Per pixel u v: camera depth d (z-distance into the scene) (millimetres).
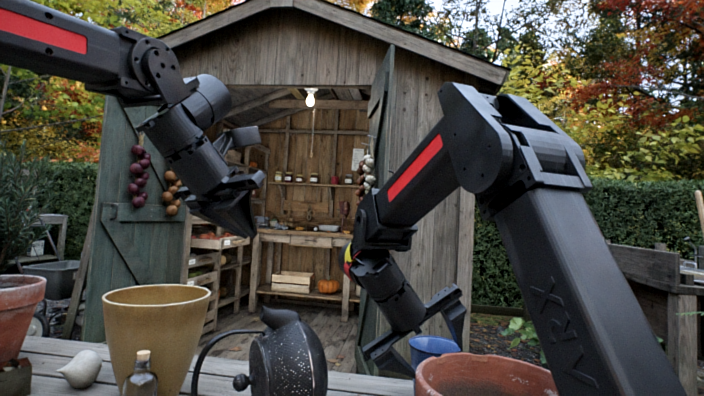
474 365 447
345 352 2979
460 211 2359
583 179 286
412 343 638
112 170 2092
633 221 4437
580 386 226
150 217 2303
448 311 559
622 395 206
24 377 567
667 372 221
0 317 632
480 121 302
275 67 2617
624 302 239
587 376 222
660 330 1905
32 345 758
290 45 2606
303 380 467
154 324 523
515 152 284
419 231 2402
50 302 3927
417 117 2454
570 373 232
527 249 270
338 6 2437
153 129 438
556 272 247
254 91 3848
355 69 2531
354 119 4536
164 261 2430
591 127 7801
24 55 310
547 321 250
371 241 529
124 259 2154
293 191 4577
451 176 399
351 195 4478
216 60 2674
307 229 3959
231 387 629
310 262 4490
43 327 2712
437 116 2436
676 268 1669
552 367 244
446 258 2368
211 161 475
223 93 504
